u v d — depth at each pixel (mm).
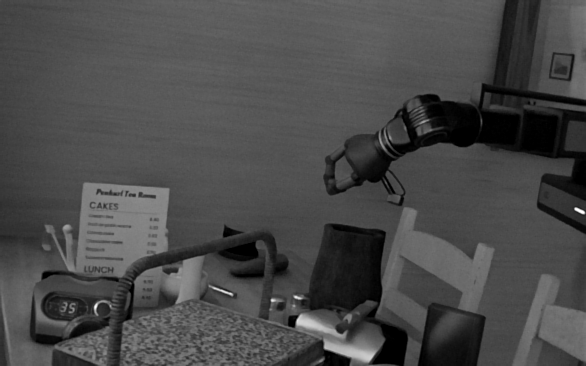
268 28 2409
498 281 2873
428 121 1400
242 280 1736
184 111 2367
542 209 1965
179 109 2361
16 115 2201
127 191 1430
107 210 1422
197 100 2374
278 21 2416
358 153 1478
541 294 1462
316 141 2529
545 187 1955
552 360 3036
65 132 2258
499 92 1544
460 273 1724
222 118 2411
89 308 1246
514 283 2900
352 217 2621
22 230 2264
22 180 2239
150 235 1456
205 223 2452
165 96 2339
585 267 3008
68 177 2283
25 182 2243
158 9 2286
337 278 1461
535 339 1460
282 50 2437
